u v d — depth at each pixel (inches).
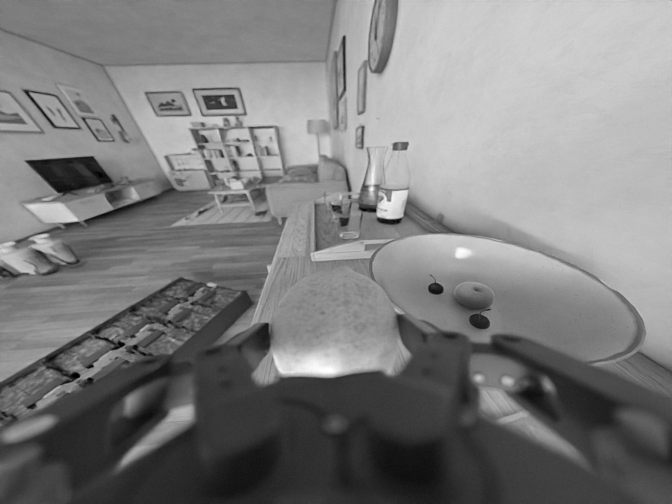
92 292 56.57
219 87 144.16
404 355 9.58
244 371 2.15
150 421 2.56
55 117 105.52
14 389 29.82
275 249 75.82
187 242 83.74
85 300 53.67
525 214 14.14
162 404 2.69
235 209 122.80
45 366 32.59
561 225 12.07
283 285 14.54
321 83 146.44
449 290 13.13
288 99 151.15
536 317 10.05
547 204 12.71
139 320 41.05
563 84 11.32
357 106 58.31
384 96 38.55
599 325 7.85
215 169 171.53
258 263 67.40
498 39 14.84
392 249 13.08
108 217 117.39
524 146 13.75
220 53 122.26
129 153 146.44
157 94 143.81
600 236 10.42
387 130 38.75
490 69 15.72
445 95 21.23
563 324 8.94
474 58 17.11
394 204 21.46
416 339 3.75
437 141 23.39
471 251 13.52
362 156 61.55
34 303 53.26
